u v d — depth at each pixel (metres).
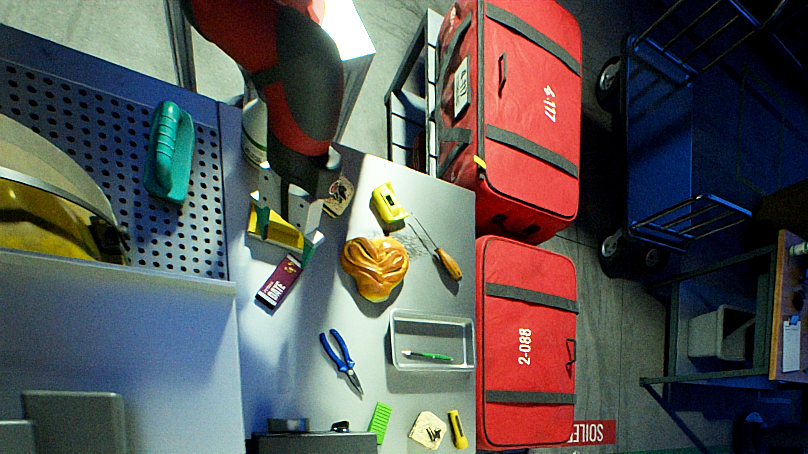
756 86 3.421
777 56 3.571
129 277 0.285
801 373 2.326
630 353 2.805
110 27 1.289
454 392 1.054
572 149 1.377
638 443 2.934
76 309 0.277
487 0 1.162
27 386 0.268
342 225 0.872
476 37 1.172
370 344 0.925
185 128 0.685
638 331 2.833
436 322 1.006
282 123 0.523
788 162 3.839
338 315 0.882
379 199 0.886
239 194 0.768
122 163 0.742
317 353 0.865
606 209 2.565
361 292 0.886
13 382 0.264
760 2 3.350
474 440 1.100
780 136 3.715
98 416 0.252
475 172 1.213
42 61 0.618
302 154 0.556
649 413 2.977
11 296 0.260
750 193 3.507
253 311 0.795
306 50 0.462
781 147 3.740
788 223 3.243
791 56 3.424
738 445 3.694
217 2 0.447
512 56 1.210
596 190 2.505
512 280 1.282
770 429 3.625
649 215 2.349
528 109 1.255
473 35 1.181
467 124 1.237
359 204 0.888
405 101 1.729
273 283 0.797
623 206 2.254
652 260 2.689
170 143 0.640
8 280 0.259
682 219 2.208
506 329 1.285
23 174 0.495
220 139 0.746
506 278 1.269
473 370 1.080
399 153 1.733
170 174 0.655
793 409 4.346
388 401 0.959
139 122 0.684
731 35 3.161
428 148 1.432
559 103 1.321
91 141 0.654
